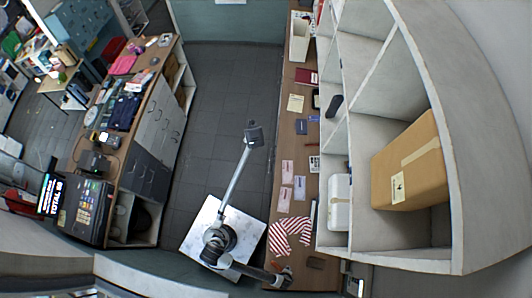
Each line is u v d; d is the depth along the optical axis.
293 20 1.509
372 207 0.468
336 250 0.535
